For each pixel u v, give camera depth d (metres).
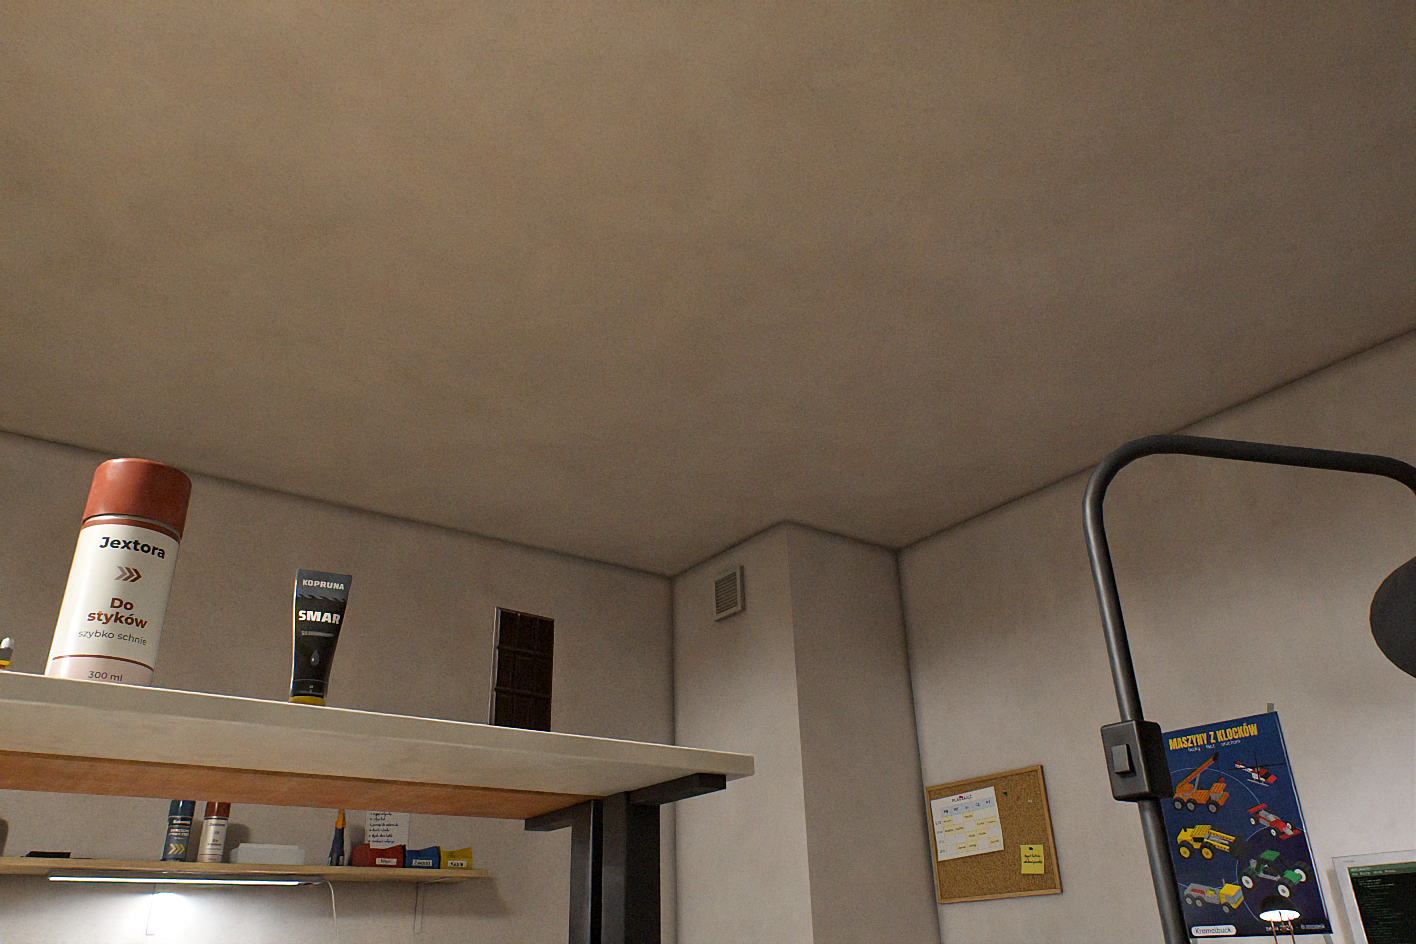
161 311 2.628
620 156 2.181
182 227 2.341
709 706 4.083
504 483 3.602
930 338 2.851
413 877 3.239
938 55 1.964
